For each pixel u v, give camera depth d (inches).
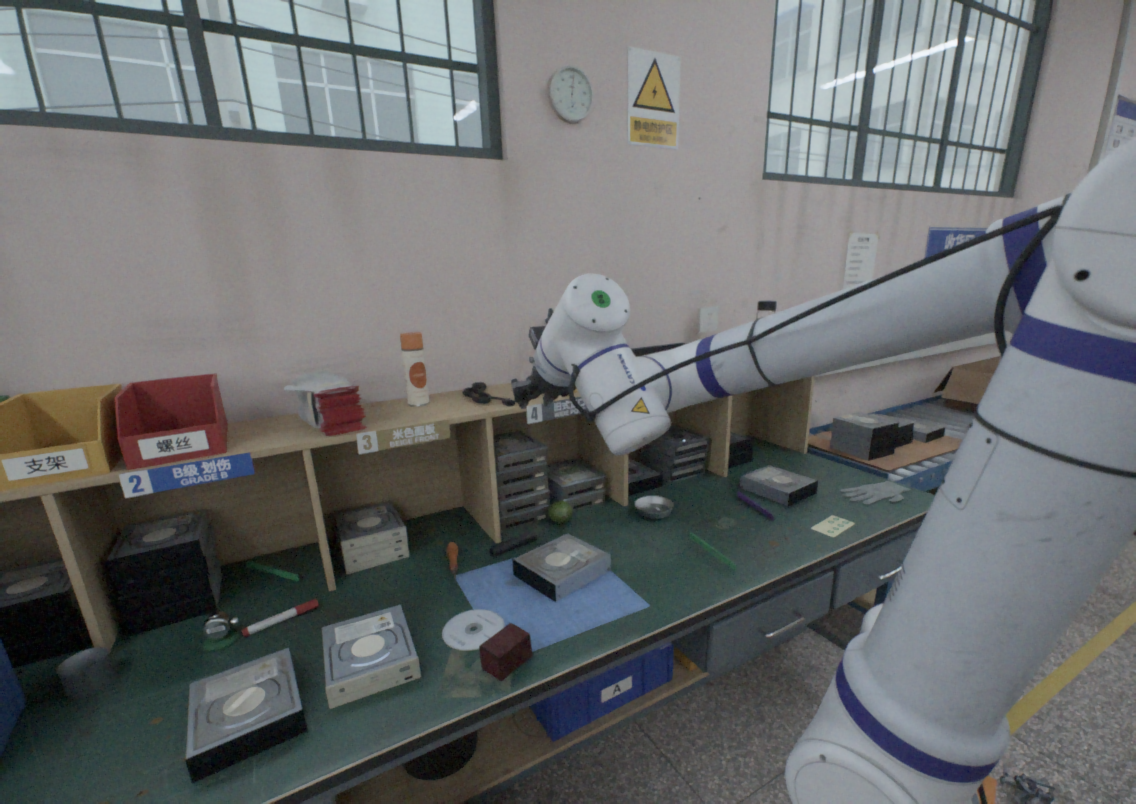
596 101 60.32
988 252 20.69
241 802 27.80
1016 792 59.69
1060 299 15.59
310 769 29.48
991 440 17.48
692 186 69.79
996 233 19.51
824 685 75.03
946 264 22.27
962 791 20.92
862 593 55.46
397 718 32.66
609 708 62.48
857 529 53.71
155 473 37.29
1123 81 122.23
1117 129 125.47
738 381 30.20
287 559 51.08
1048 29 104.11
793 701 72.47
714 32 65.72
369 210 51.58
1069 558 16.62
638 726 69.28
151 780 29.19
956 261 22.00
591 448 64.49
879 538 53.35
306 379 48.12
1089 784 60.38
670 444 65.42
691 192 69.95
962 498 18.45
